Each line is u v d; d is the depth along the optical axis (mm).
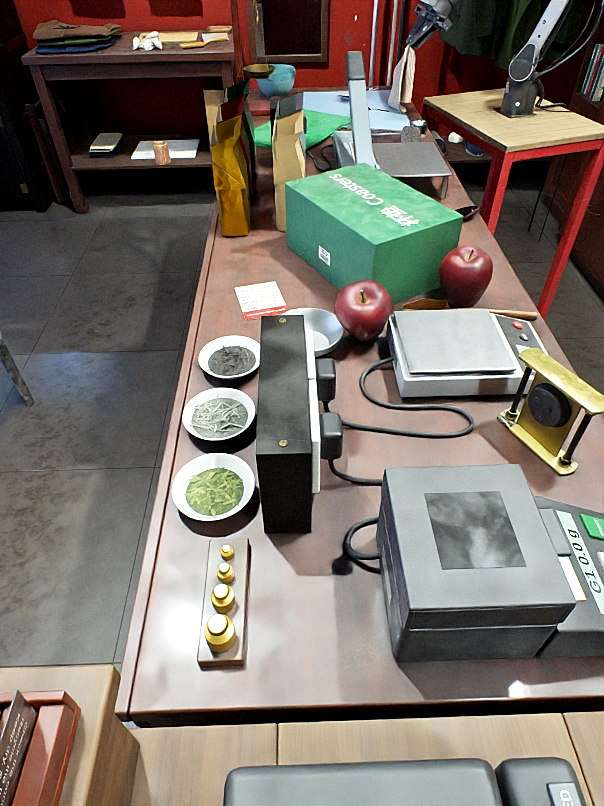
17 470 1715
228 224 1006
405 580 400
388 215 819
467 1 2465
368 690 449
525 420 644
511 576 401
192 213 3033
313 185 903
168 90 3094
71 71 2560
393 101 1551
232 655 459
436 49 2989
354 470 616
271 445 475
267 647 475
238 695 448
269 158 1316
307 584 517
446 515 439
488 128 1468
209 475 600
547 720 396
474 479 466
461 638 424
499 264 940
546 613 395
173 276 2549
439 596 390
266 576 524
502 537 424
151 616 497
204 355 745
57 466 1724
